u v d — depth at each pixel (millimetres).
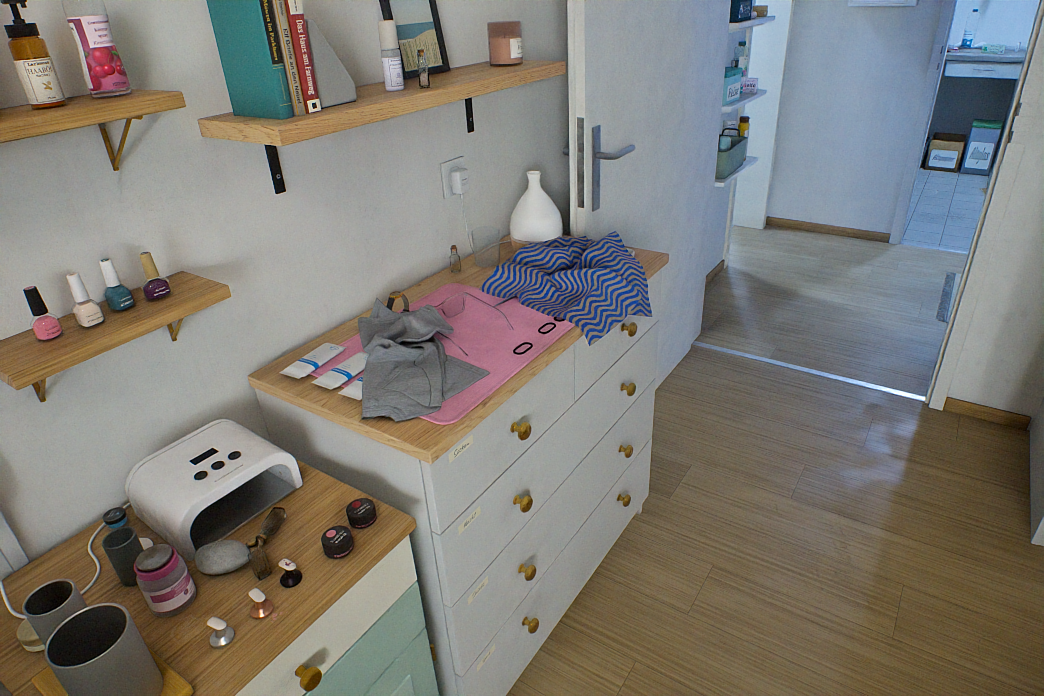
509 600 1342
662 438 2353
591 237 1827
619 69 1731
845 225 4010
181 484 941
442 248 1591
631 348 1577
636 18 1742
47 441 940
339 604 902
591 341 1296
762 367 2741
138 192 966
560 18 1775
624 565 1852
